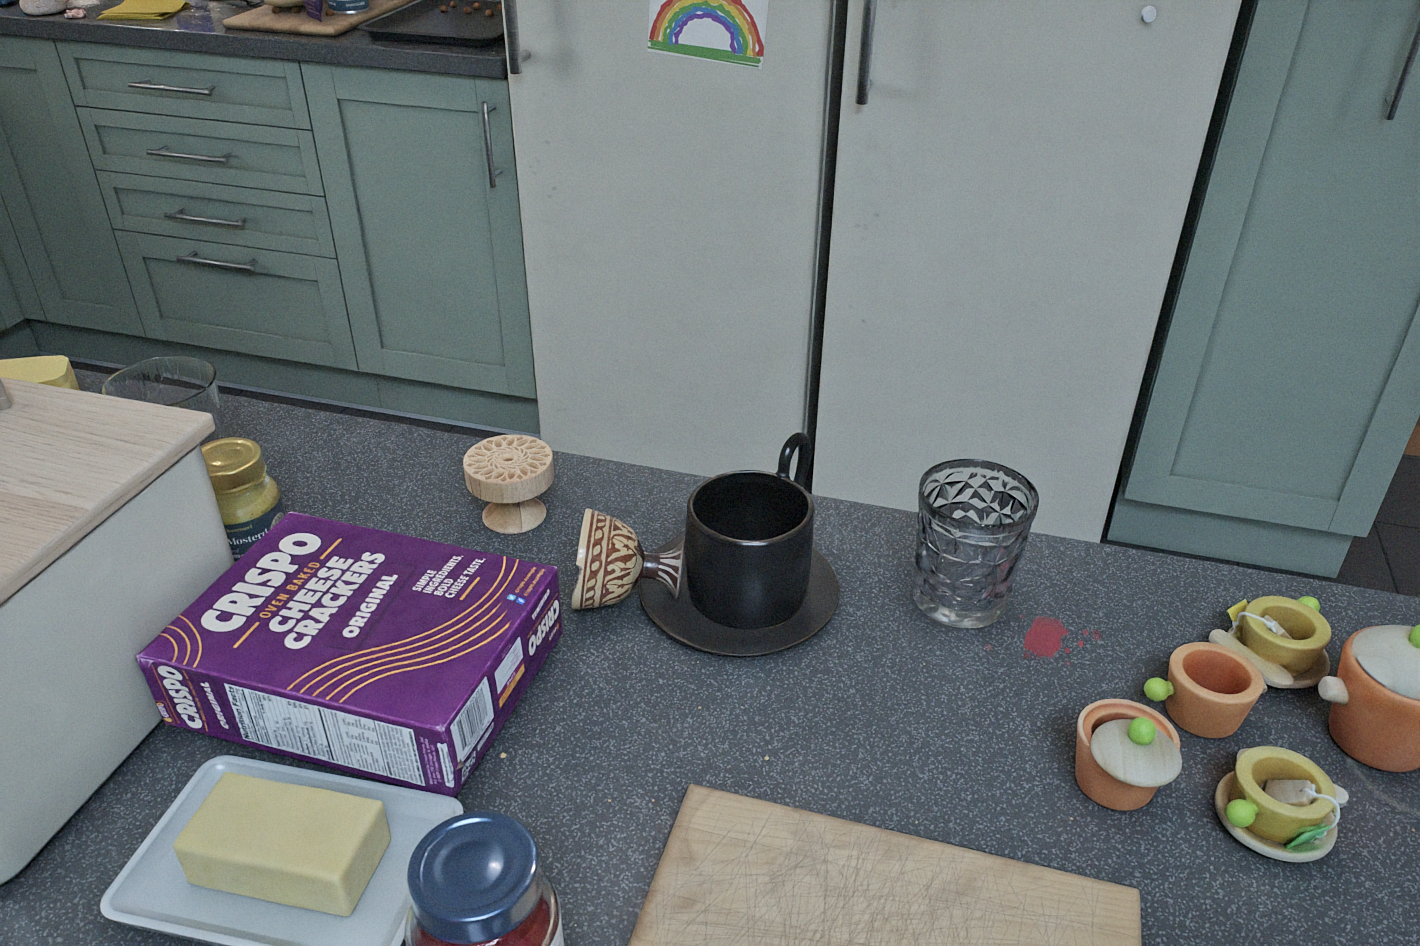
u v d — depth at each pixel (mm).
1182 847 651
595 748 711
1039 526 2293
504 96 2174
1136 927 592
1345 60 1730
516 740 716
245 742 699
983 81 1852
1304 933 606
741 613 782
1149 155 1842
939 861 624
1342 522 2141
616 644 790
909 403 2222
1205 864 642
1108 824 664
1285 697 751
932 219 2005
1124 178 1873
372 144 2324
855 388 2238
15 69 2477
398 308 2538
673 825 662
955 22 1815
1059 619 814
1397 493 2531
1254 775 659
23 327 2965
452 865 507
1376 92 1742
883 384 2215
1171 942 601
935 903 602
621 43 1990
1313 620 761
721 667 772
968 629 805
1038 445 2192
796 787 686
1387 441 2030
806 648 788
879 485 2349
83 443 683
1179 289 1995
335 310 2583
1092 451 2166
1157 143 1829
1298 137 1807
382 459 983
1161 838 656
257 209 2499
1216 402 2090
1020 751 711
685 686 756
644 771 696
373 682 660
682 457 2456
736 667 772
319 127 2329
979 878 615
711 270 2185
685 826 642
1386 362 1962
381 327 2582
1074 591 840
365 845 609
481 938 491
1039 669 771
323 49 2206
